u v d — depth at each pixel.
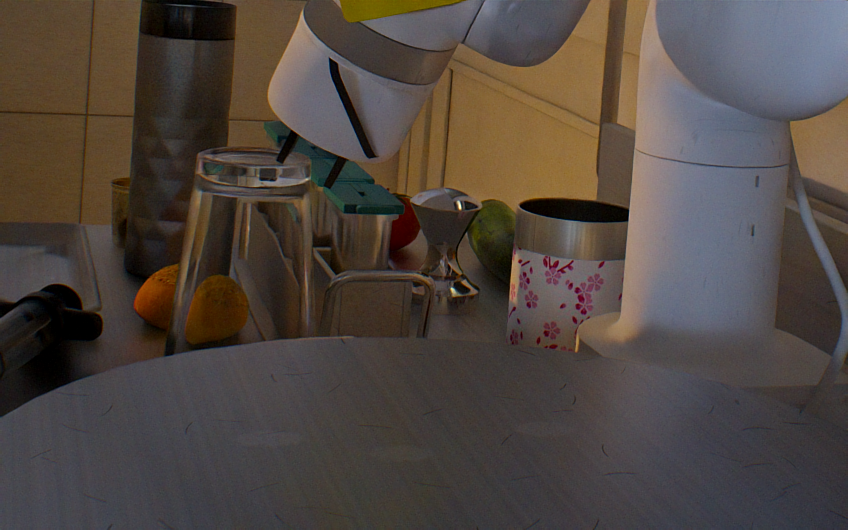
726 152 0.814
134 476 0.483
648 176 0.833
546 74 2.042
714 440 0.558
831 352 1.073
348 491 0.484
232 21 1.213
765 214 0.826
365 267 1.013
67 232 1.286
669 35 0.805
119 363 0.993
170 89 1.189
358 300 0.994
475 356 0.635
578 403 0.587
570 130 1.946
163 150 1.192
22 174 2.585
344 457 0.513
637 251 0.839
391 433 0.538
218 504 0.466
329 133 0.826
